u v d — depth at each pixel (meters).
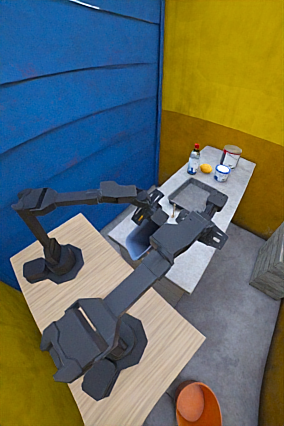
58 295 0.669
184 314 1.339
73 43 0.751
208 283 1.524
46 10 0.608
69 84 0.877
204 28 0.991
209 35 1.003
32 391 0.510
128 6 0.850
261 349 1.105
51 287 0.691
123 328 0.529
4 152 0.780
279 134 1.152
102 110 1.172
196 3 0.927
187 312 1.350
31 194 0.471
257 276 1.364
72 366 0.202
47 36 0.650
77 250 0.817
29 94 0.734
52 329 0.235
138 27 0.985
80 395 0.437
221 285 1.505
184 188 1.144
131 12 0.882
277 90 0.978
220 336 1.202
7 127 0.728
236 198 1.093
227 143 1.493
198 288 1.494
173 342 0.559
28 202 0.448
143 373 0.488
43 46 0.659
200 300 1.418
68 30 0.700
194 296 1.444
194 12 0.961
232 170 1.326
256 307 1.342
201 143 1.665
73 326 0.240
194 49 1.128
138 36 1.028
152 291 0.696
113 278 0.734
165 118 1.737
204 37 1.030
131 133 1.569
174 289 0.867
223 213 0.999
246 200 1.723
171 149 1.951
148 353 0.533
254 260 1.671
